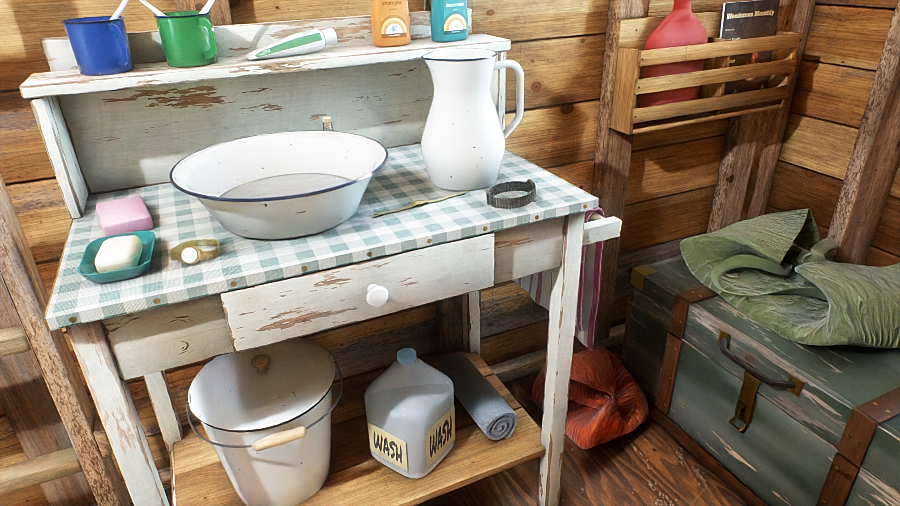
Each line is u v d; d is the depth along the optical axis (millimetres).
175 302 769
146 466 869
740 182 1840
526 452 1267
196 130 1106
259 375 1103
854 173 1553
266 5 1132
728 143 1788
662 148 1710
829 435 1127
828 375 1158
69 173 954
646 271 1539
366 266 867
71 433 1102
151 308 780
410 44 1143
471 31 1251
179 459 1275
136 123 1060
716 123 1759
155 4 1058
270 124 1157
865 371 1165
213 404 1049
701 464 1477
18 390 1189
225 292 794
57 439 1265
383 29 1098
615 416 1502
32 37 1005
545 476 1306
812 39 1731
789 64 1582
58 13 1006
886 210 1643
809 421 1161
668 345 1481
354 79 1189
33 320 993
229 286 790
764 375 1192
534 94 1459
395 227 918
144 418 1381
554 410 1208
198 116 1098
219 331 834
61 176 943
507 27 1356
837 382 1139
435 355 1675
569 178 1613
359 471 1233
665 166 1744
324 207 860
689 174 1800
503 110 1227
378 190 1061
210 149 1008
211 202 839
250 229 864
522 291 1712
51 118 916
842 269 1299
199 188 935
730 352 1261
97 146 1049
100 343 766
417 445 1163
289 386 1081
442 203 999
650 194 1766
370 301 860
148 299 753
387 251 870
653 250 1873
